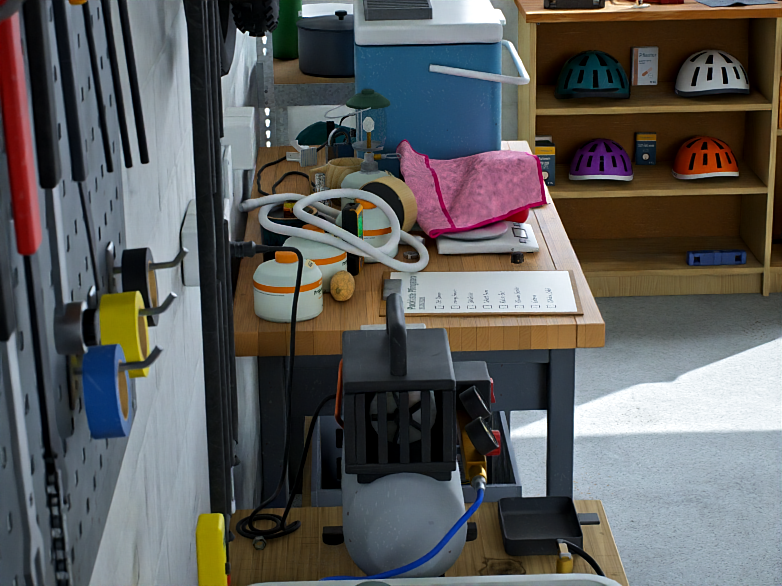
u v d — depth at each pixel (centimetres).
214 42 176.3
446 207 328.4
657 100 525.6
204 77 163.1
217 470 172.7
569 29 543.8
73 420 121.4
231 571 253.0
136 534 173.7
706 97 528.3
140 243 183.8
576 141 554.7
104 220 139.5
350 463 228.6
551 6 513.0
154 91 200.0
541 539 254.7
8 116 90.3
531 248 316.3
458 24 345.9
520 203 328.2
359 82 349.4
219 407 171.4
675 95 531.6
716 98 526.8
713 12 508.7
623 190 526.1
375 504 229.8
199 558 163.3
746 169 546.3
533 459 426.8
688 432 440.6
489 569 252.3
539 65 547.0
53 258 102.4
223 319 183.4
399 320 228.8
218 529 162.7
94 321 103.9
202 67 162.7
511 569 252.0
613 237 564.6
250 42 415.5
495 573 251.1
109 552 154.2
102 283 138.3
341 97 399.2
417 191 328.7
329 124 454.3
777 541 384.1
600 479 415.5
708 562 375.5
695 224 564.1
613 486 411.8
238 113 309.2
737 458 425.4
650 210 562.2
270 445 291.3
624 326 513.8
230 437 186.8
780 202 562.6
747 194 553.6
